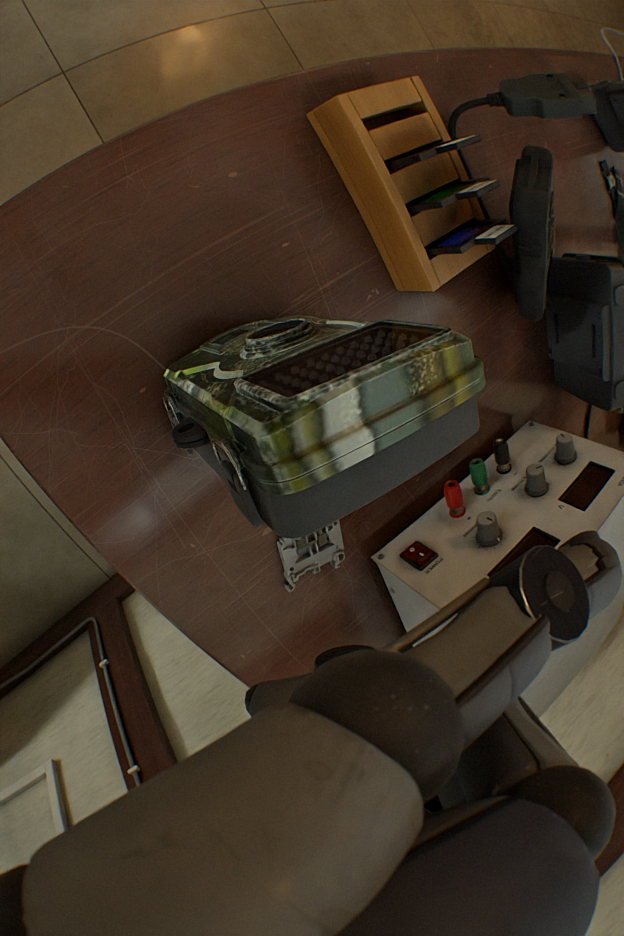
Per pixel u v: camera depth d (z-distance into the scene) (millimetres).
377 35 950
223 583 277
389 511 328
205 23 738
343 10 869
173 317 214
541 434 349
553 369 386
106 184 173
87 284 187
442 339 133
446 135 215
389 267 261
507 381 354
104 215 179
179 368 201
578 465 303
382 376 122
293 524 130
